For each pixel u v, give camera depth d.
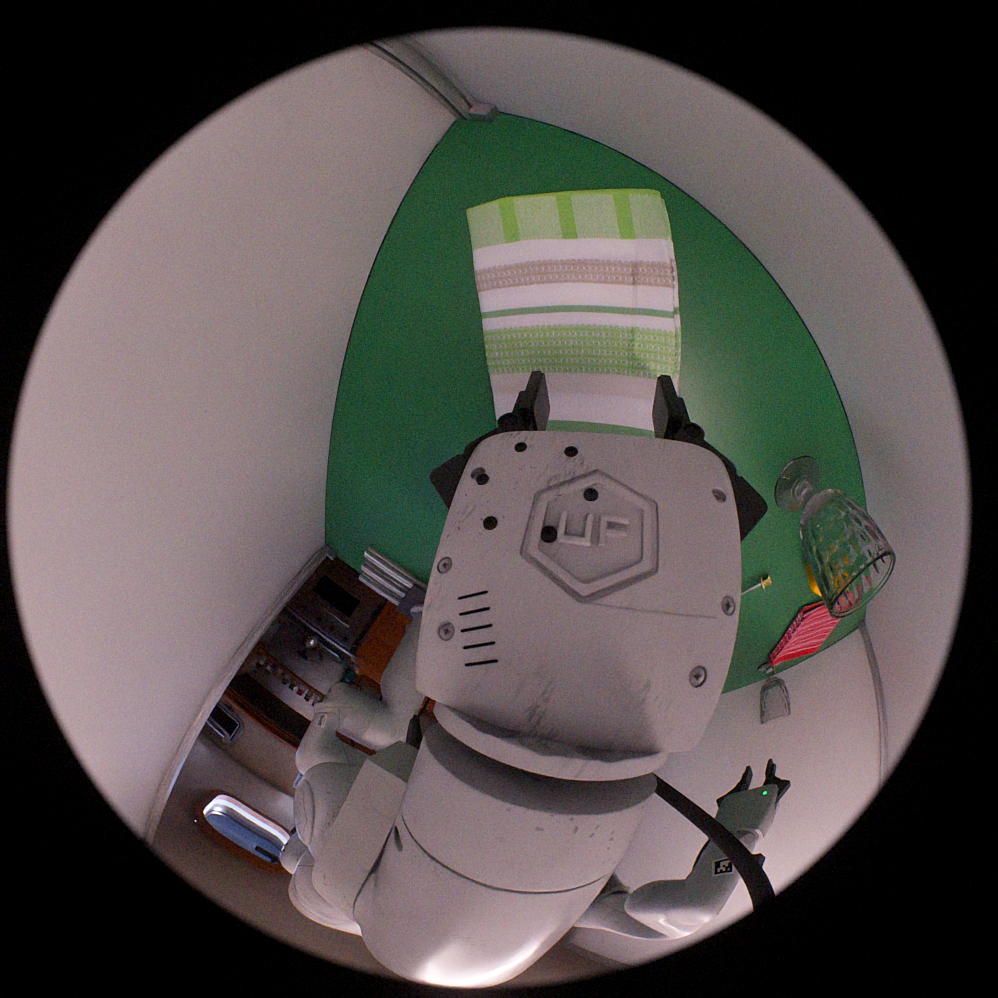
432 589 0.079
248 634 0.382
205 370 0.113
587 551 0.070
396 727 0.356
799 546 0.209
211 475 0.175
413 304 0.217
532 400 0.132
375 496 0.415
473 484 0.095
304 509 0.413
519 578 0.071
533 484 0.086
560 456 0.089
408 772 0.067
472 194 0.132
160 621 0.137
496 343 0.209
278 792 0.588
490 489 0.091
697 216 0.086
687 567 0.059
